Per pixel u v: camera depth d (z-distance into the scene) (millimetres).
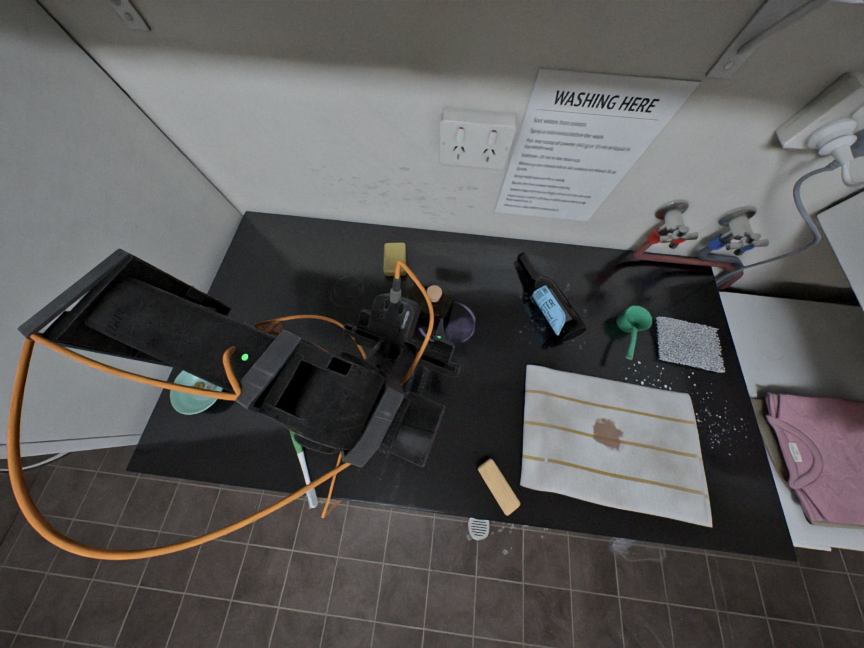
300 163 544
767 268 683
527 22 315
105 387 464
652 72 345
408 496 480
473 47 342
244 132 493
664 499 476
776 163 435
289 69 390
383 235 681
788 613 1109
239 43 367
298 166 552
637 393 543
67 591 1108
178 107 463
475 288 630
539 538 1190
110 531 1181
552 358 573
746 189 484
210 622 1079
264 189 626
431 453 505
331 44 356
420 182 554
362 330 375
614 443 510
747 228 513
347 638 1067
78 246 411
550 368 565
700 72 340
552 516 472
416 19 324
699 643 1073
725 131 399
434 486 486
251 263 647
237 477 487
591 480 485
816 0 245
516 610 1103
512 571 1147
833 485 508
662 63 336
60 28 369
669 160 450
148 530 1185
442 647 1060
